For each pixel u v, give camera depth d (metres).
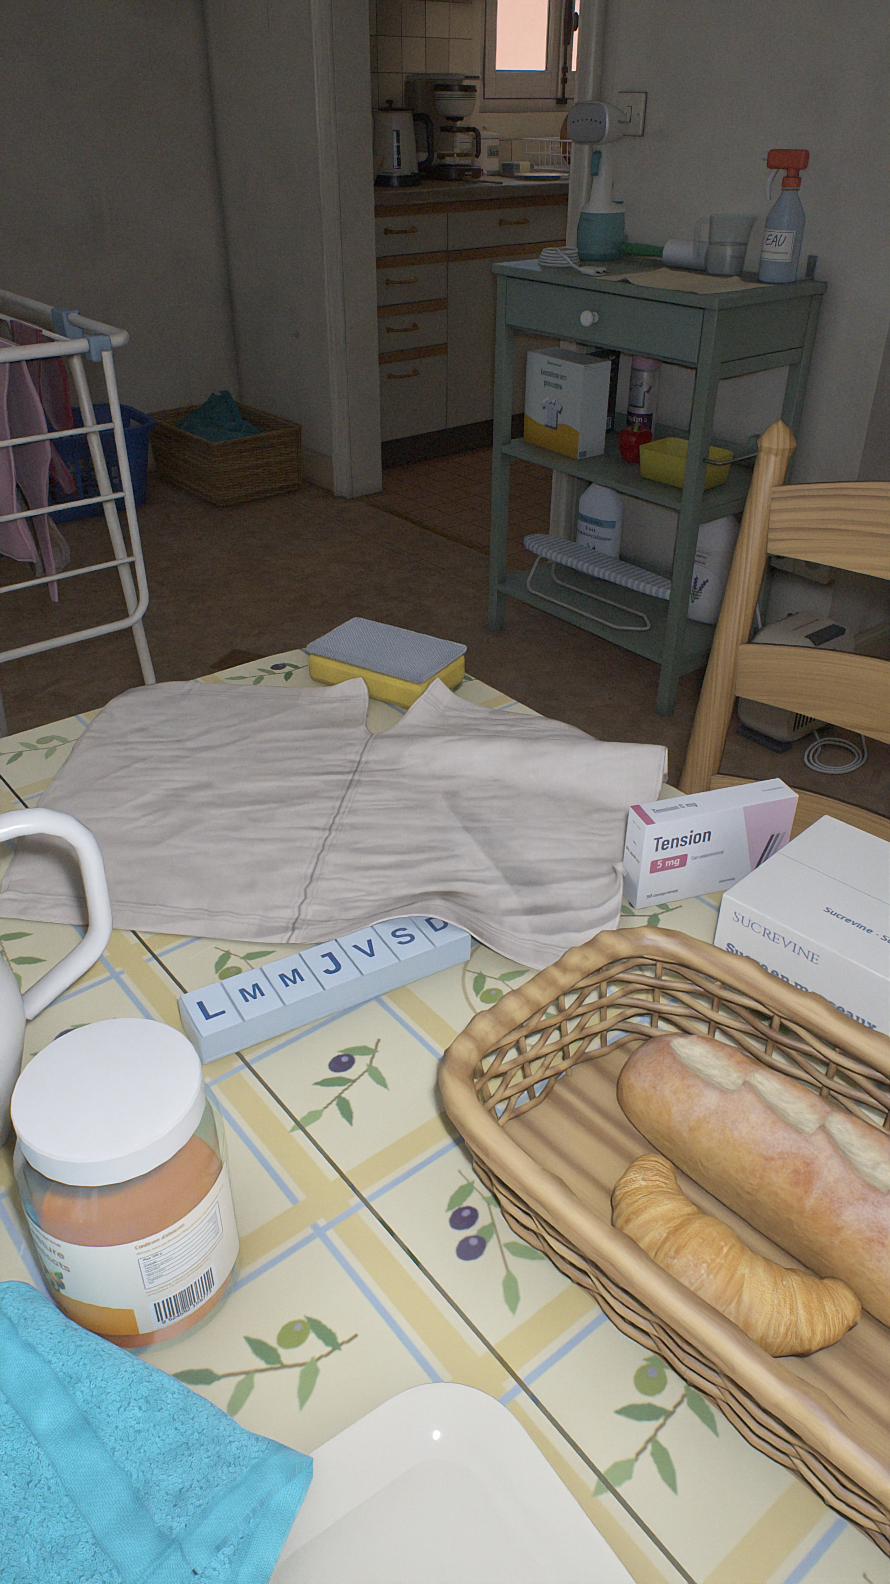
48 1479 0.353
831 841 0.589
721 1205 0.456
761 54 2.060
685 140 2.246
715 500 2.172
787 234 2.023
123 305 3.638
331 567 3.133
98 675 2.546
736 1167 0.436
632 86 2.301
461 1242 0.447
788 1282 0.396
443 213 3.591
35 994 0.485
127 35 3.308
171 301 3.733
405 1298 0.426
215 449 3.467
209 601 2.921
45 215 3.376
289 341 3.656
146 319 3.706
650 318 2.054
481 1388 0.397
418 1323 0.418
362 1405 0.391
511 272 2.281
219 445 3.465
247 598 2.938
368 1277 0.434
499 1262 0.440
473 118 4.162
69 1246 0.369
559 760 0.741
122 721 0.817
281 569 3.119
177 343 3.808
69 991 0.572
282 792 0.734
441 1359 0.406
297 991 0.544
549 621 2.810
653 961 0.524
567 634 2.745
